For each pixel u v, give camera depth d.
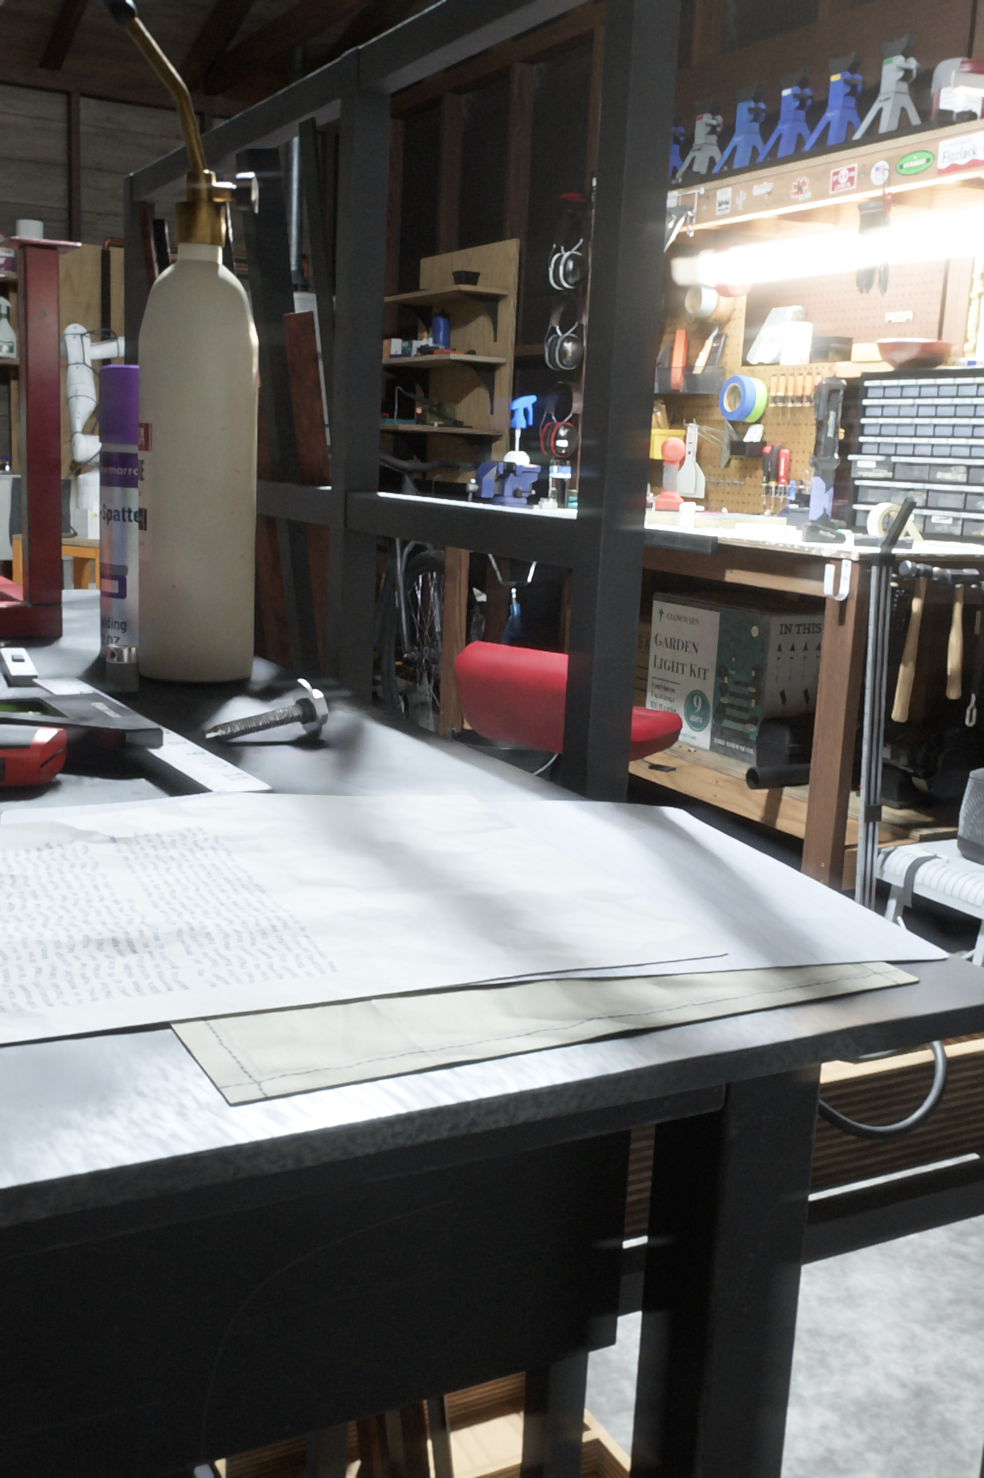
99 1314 0.433
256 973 0.423
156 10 6.326
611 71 0.662
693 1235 0.487
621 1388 1.683
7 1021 0.382
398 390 6.900
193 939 0.444
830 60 3.814
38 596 1.096
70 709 0.718
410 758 0.738
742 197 3.895
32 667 0.918
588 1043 0.389
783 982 0.440
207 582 0.910
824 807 3.037
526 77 5.638
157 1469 0.452
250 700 0.883
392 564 5.284
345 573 0.975
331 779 0.684
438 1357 0.495
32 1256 0.419
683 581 4.961
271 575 1.194
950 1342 1.803
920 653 3.884
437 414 5.885
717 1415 0.492
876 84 3.911
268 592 1.209
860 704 3.514
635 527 0.697
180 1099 0.345
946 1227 2.079
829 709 3.008
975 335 3.690
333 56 6.735
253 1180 0.390
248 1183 0.390
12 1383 0.424
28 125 6.470
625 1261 0.802
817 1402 1.675
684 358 4.484
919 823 3.228
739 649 3.798
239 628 0.930
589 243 4.491
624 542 0.696
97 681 0.924
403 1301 0.484
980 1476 1.012
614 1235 0.522
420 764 0.726
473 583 6.325
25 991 0.403
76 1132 0.326
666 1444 0.508
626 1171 0.519
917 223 3.457
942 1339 1.809
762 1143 0.477
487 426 5.913
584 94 5.350
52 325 1.063
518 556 0.765
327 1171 0.401
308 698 0.765
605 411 0.681
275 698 0.894
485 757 0.750
